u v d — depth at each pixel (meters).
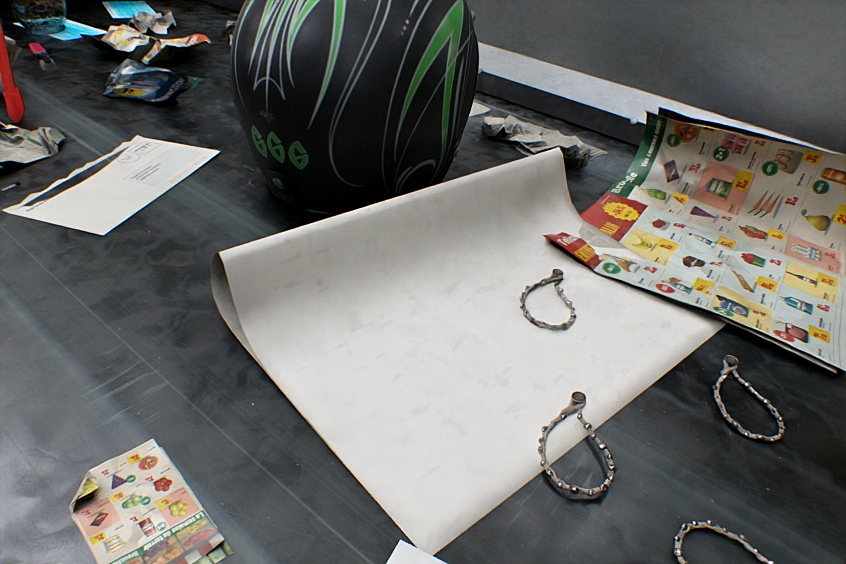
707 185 0.779
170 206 0.619
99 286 0.498
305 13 0.512
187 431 0.385
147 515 0.332
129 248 0.548
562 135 0.924
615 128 0.939
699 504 0.381
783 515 0.379
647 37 0.891
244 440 0.385
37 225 0.563
